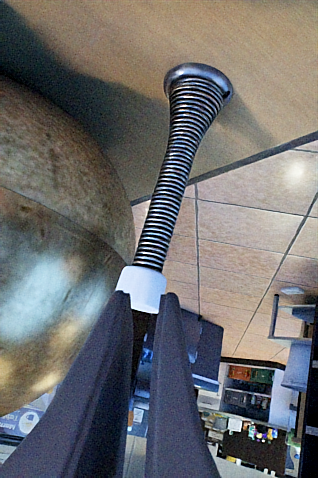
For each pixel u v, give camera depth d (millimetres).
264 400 5545
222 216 1938
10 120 127
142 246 133
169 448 52
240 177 1594
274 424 5350
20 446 54
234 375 6037
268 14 121
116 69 156
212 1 121
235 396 5885
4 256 118
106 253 144
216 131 176
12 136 124
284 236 1979
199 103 144
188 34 134
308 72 136
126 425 80
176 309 74
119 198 155
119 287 128
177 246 2438
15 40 154
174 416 56
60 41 149
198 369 4016
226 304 3406
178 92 146
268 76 142
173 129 145
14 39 154
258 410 5824
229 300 3270
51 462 52
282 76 140
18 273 121
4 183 119
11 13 143
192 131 143
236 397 5865
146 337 3586
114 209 149
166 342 67
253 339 4512
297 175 1493
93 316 147
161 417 56
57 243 127
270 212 1794
